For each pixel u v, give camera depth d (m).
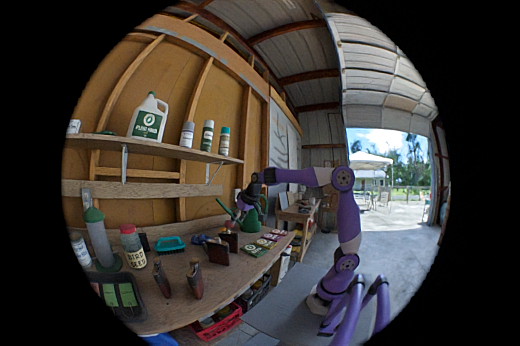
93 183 0.176
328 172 0.260
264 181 0.357
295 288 0.333
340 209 0.243
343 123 2.439
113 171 0.298
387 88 0.833
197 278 0.229
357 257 0.193
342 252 0.228
